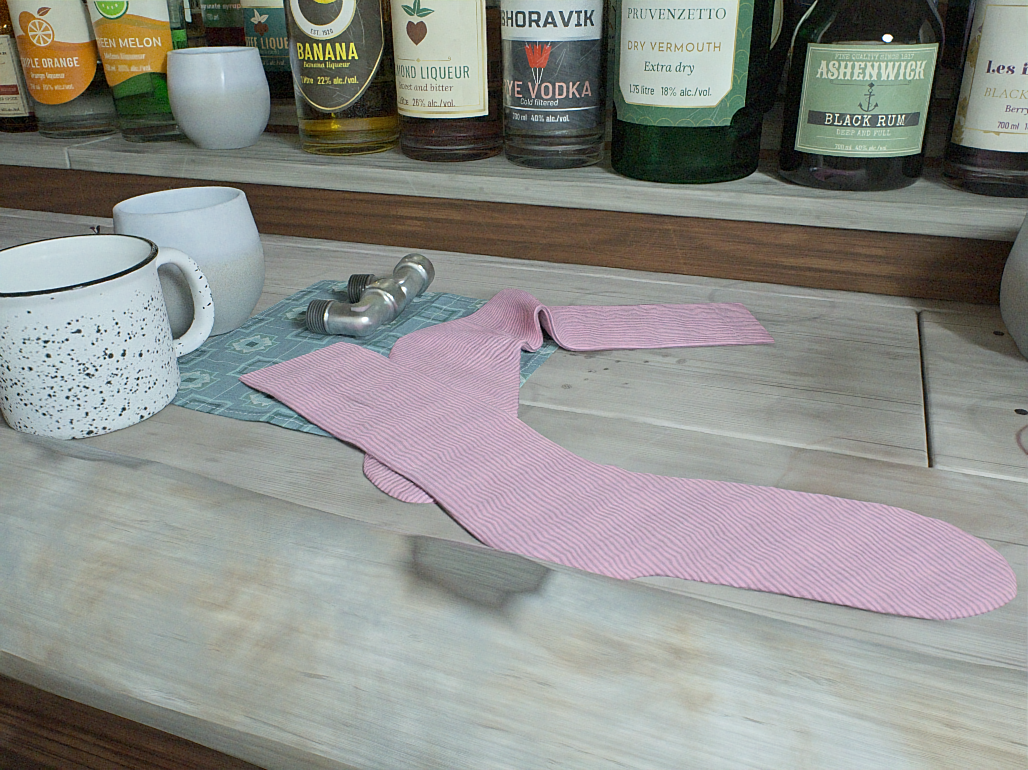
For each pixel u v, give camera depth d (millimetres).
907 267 581
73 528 268
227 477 394
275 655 234
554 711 210
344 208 719
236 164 733
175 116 759
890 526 345
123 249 461
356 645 228
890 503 366
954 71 752
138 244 456
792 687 204
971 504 364
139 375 428
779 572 320
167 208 560
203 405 457
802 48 580
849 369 487
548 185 642
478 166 689
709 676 208
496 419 424
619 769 202
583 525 350
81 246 464
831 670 208
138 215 497
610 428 429
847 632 296
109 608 253
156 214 495
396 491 376
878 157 575
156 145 798
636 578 324
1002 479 382
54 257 460
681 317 553
